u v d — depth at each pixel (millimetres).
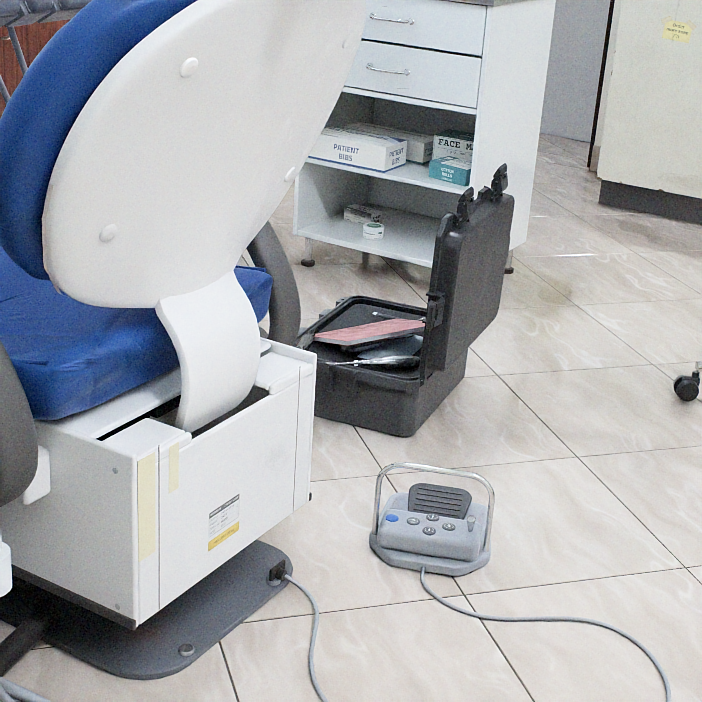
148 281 1545
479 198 2425
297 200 3303
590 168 4650
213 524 1704
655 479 2322
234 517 1749
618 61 3955
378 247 3233
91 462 1543
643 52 3903
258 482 1785
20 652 1671
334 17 1505
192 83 1351
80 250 1422
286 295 1938
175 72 1317
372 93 3080
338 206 3503
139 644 1729
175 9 1296
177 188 1468
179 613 1804
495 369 2776
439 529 1979
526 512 2173
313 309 3066
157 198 1453
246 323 1689
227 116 1446
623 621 1877
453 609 1878
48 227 1371
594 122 4640
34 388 1505
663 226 3987
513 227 3308
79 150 1307
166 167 1424
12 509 1659
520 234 3367
